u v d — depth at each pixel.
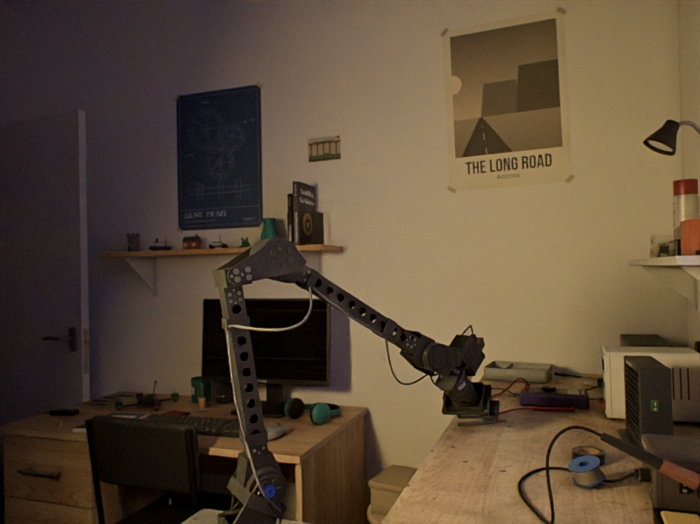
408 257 2.140
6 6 2.838
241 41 2.385
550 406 1.461
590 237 1.927
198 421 1.929
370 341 2.189
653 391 1.064
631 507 0.854
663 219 1.853
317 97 2.267
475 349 1.197
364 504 2.154
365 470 2.194
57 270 2.501
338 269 2.235
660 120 1.857
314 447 1.709
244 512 0.925
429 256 2.113
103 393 2.624
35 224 2.565
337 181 2.237
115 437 1.732
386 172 2.170
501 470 1.021
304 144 2.286
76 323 2.448
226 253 2.226
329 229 2.248
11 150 2.639
